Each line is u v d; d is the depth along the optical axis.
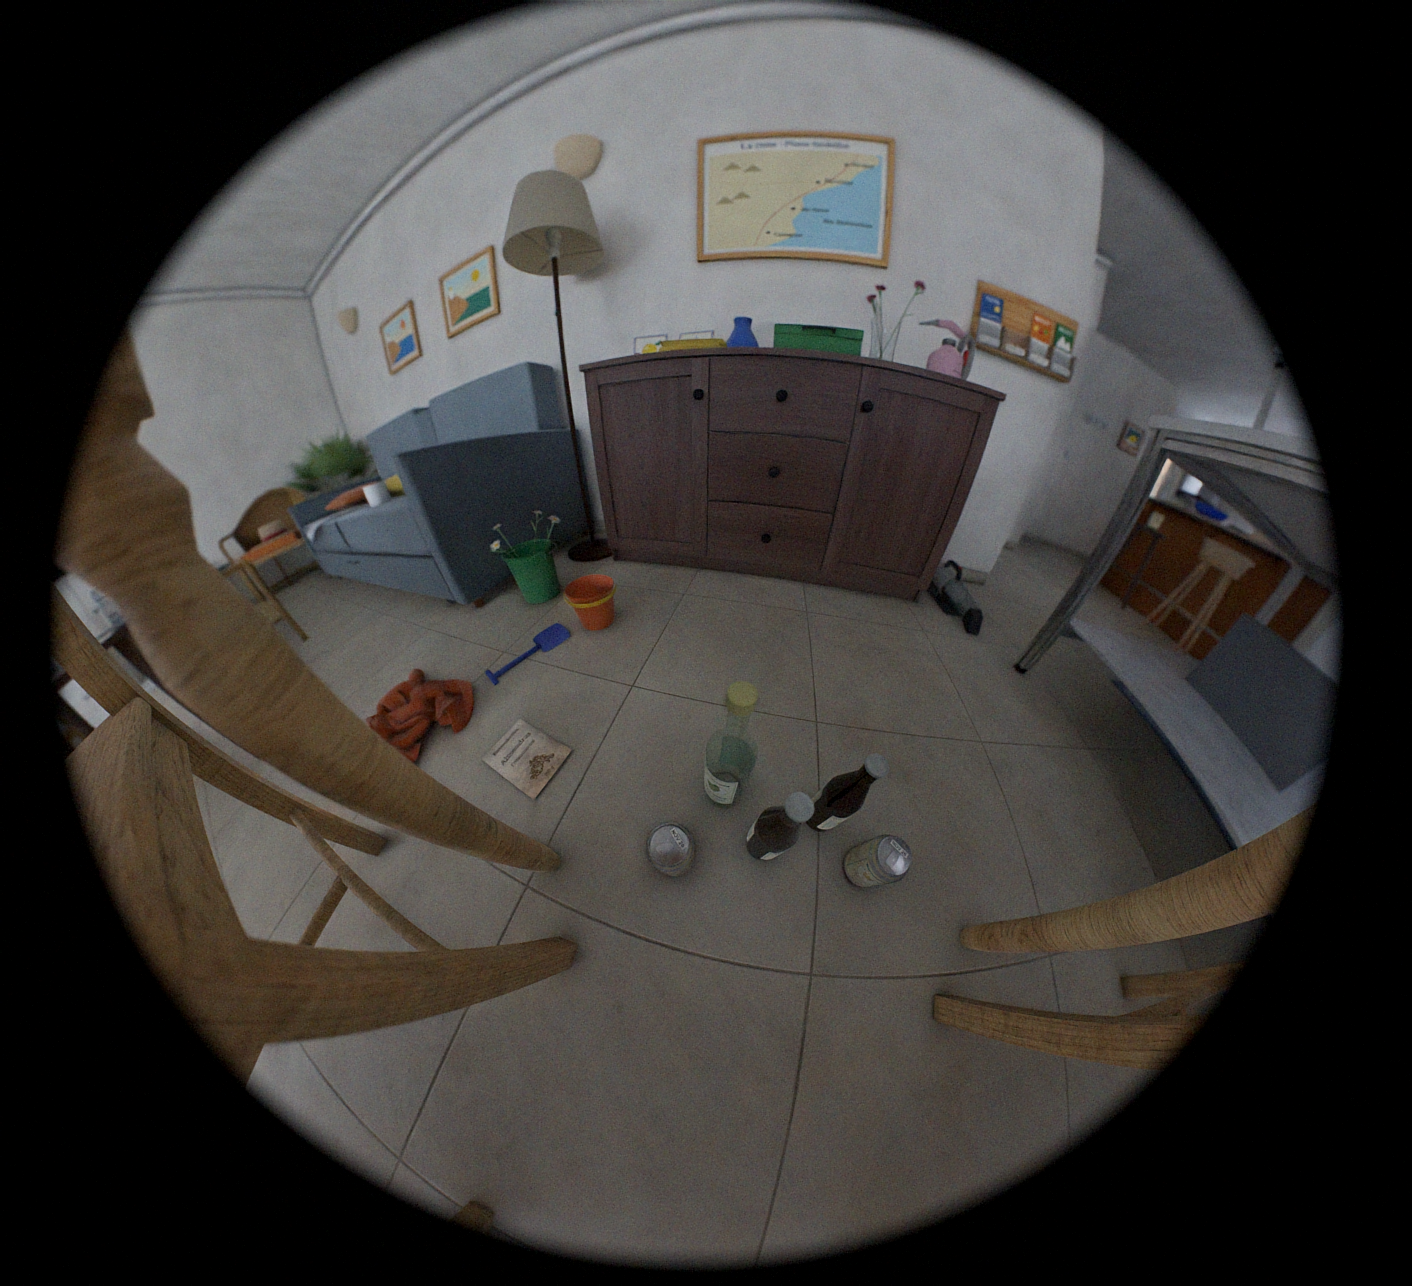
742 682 0.288
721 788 0.368
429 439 1.175
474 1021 0.151
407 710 0.475
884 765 0.277
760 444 0.792
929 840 0.356
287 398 0.860
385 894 0.243
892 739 0.528
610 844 0.381
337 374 1.085
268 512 0.974
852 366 0.584
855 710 0.596
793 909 0.305
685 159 0.401
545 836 0.379
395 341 0.941
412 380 1.127
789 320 0.773
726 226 0.570
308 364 0.890
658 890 0.331
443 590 0.850
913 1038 0.139
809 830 0.399
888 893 0.304
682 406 0.774
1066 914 0.114
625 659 0.730
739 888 0.334
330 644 0.725
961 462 0.643
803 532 0.935
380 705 0.488
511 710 0.581
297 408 0.966
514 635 0.803
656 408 0.793
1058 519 2.056
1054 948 0.105
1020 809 0.356
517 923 0.269
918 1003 0.173
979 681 0.645
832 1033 0.168
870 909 0.290
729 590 1.025
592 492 1.444
